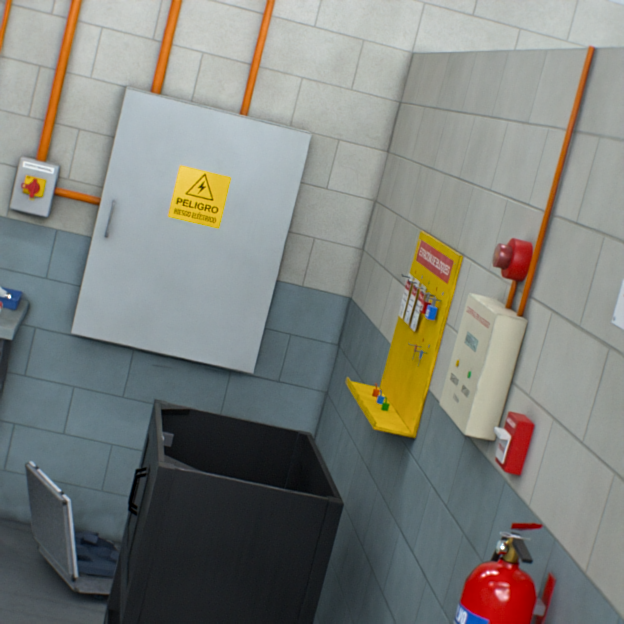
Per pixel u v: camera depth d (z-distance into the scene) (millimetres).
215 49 5366
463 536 3376
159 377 5568
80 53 5310
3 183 5363
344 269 5577
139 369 5553
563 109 3349
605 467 2591
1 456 5551
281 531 3883
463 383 3387
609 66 3080
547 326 3109
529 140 3580
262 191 5274
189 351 5350
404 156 5166
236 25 5359
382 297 4986
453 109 4532
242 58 5384
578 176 3127
